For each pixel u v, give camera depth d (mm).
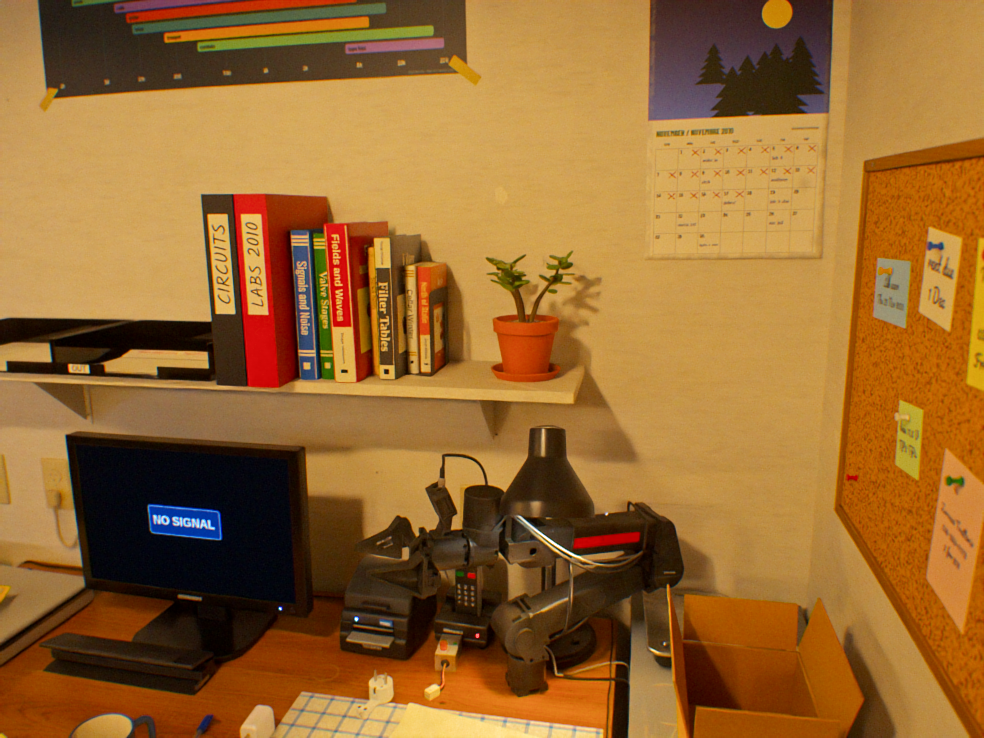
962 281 697
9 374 1327
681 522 1362
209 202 1137
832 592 1170
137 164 1437
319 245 1187
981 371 650
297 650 1320
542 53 1251
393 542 1148
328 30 1314
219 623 1382
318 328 1224
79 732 975
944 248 740
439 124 1308
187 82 1382
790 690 1033
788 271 1241
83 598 1452
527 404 1376
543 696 1189
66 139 1457
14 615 1334
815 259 1230
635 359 1320
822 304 1241
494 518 1110
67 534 1644
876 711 927
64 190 1480
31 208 1503
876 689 933
